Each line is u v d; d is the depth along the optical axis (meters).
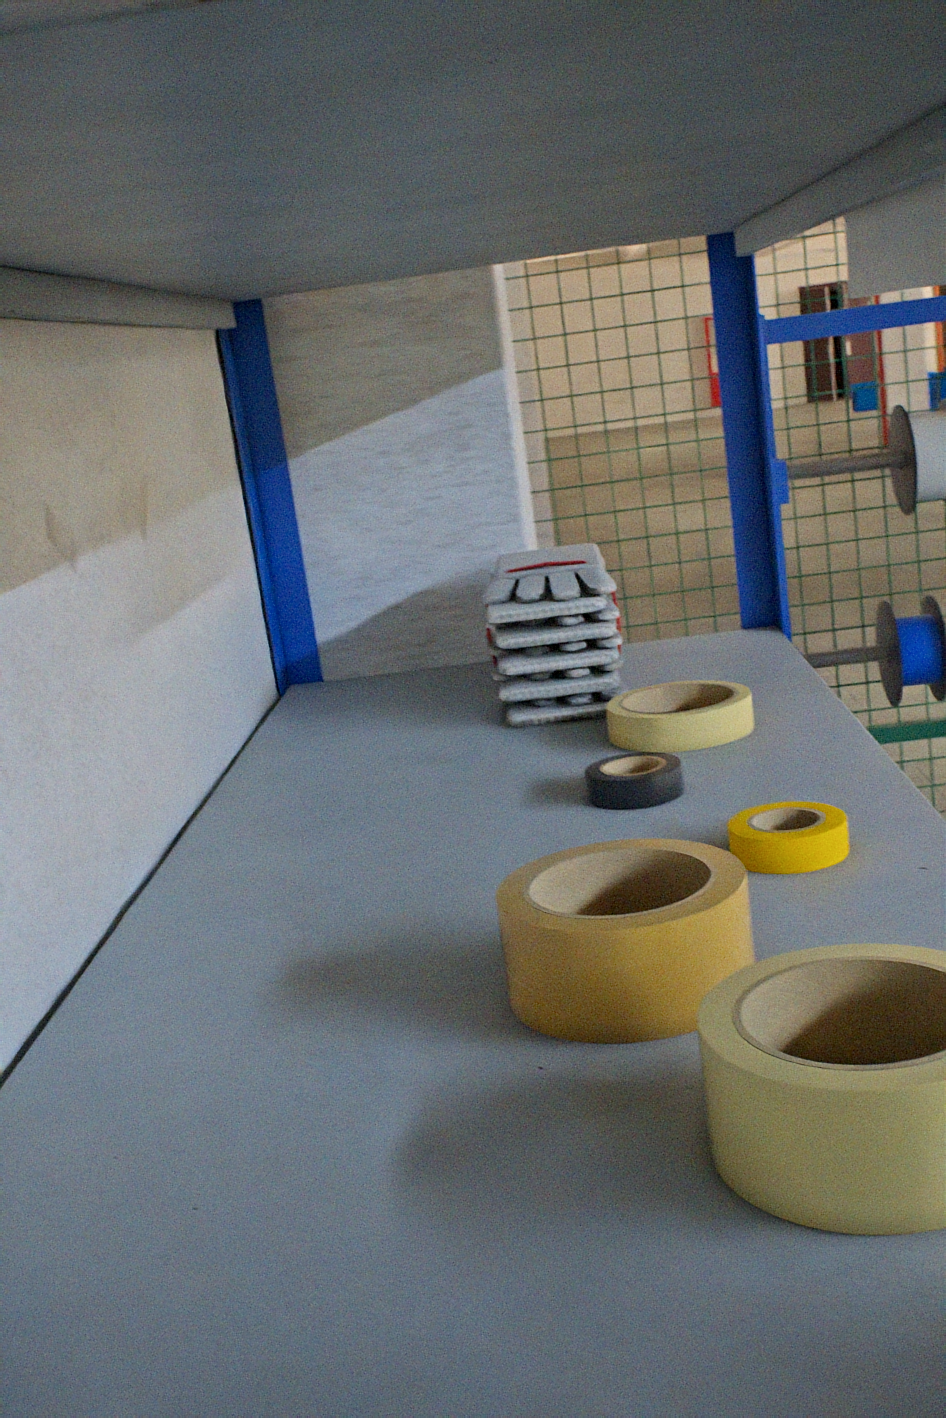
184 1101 0.580
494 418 1.302
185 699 1.010
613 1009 0.574
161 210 0.577
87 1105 0.588
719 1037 0.470
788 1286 0.420
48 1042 0.652
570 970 0.576
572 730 1.053
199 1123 0.561
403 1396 0.397
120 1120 0.572
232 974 0.699
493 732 1.078
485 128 0.480
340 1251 0.467
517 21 0.330
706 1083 0.476
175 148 0.437
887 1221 0.436
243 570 1.244
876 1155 0.431
